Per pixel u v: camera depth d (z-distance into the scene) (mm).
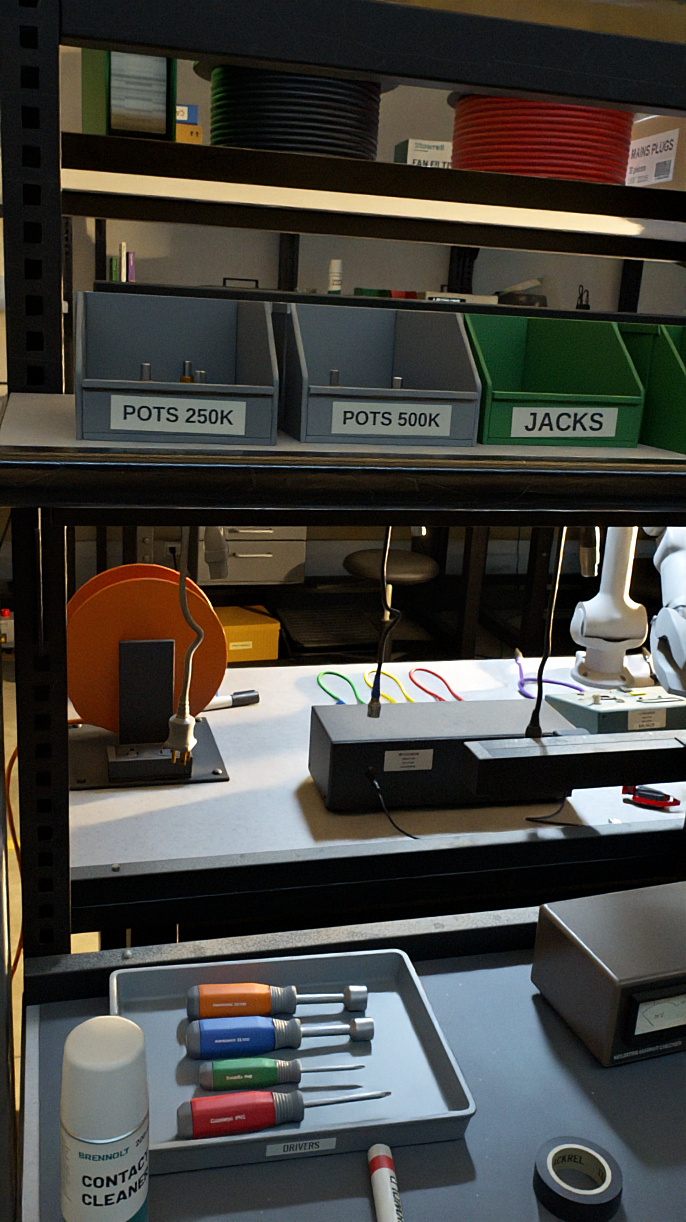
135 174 863
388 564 3587
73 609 1394
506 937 1001
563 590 5089
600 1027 844
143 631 1349
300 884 1098
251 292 911
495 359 777
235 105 957
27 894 891
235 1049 827
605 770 1156
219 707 1562
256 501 533
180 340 691
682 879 1209
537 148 997
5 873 863
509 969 979
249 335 639
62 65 3901
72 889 1033
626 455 608
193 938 1144
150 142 858
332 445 576
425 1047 860
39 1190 712
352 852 1113
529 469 566
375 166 909
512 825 1260
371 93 972
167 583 1339
